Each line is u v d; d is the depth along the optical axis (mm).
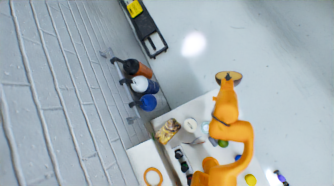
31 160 381
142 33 2177
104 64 986
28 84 469
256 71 1750
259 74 1738
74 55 748
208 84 1909
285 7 1696
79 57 777
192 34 2011
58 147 460
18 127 390
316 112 1552
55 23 732
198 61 1965
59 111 523
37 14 649
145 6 2249
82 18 1015
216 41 1910
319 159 1518
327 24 1563
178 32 2072
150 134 1057
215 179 421
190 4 2045
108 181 565
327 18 1565
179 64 2040
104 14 1476
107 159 615
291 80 1638
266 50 1730
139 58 1872
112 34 1405
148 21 2160
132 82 1031
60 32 734
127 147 777
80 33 899
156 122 1147
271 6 1741
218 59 1890
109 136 695
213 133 467
